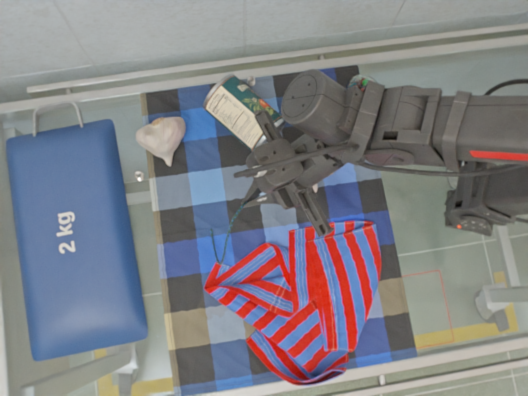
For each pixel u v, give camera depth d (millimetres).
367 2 838
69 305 725
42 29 770
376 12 874
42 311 725
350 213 799
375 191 807
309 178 640
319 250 777
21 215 750
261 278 774
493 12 932
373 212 801
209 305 767
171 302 767
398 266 786
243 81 836
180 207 794
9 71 874
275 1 796
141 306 753
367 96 565
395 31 951
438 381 771
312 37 926
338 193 805
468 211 675
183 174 804
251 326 763
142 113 821
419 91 533
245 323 764
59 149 770
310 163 624
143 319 750
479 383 1587
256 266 779
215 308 767
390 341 765
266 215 795
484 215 675
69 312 724
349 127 557
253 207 797
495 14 943
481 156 514
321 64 847
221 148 813
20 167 765
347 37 946
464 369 787
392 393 1575
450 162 531
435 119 519
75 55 859
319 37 930
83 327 725
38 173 759
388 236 795
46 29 772
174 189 799
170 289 770
